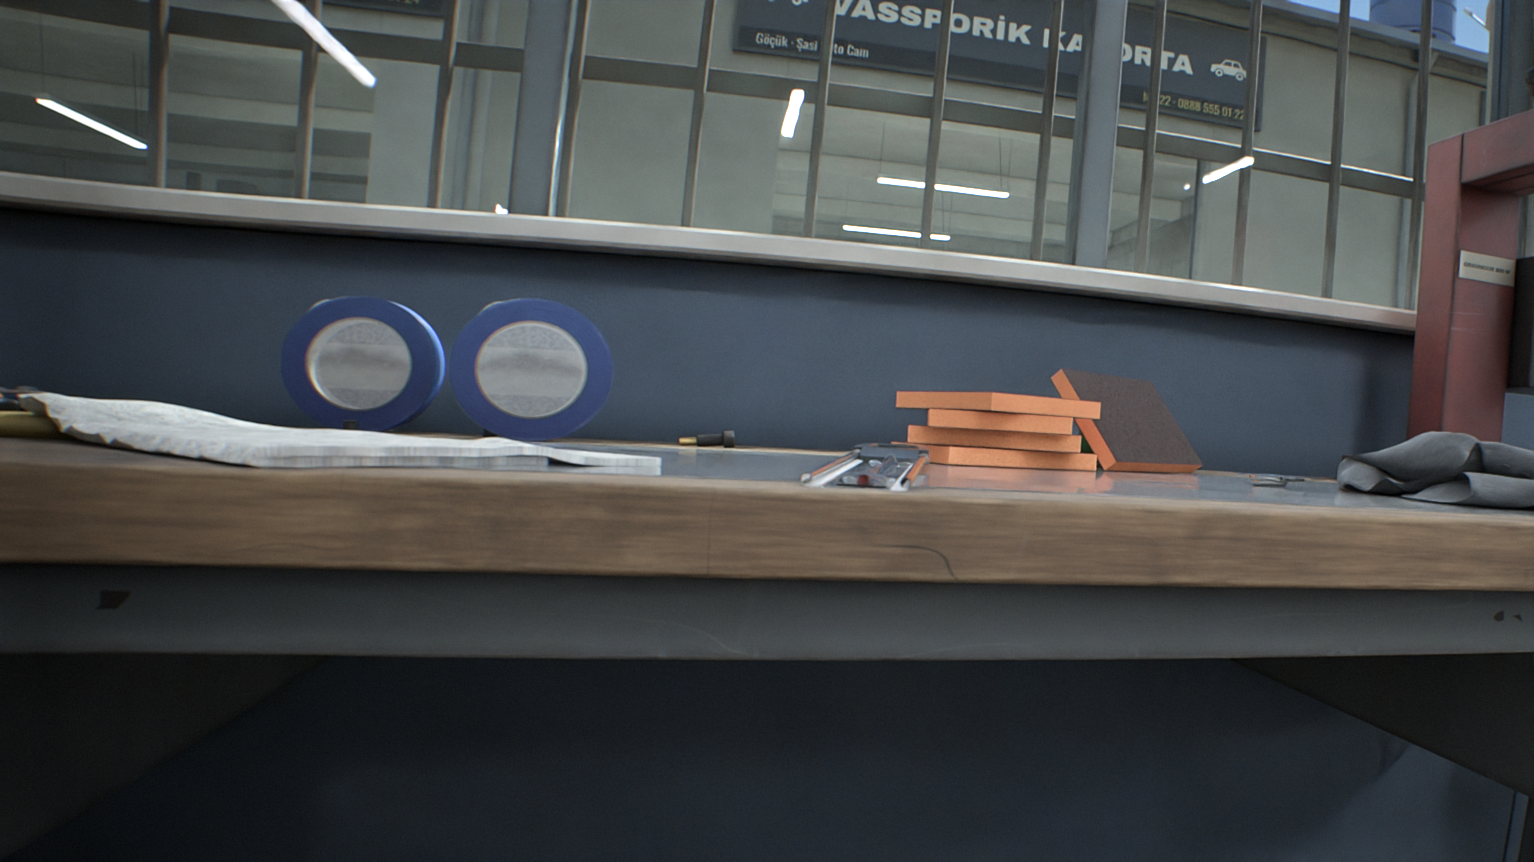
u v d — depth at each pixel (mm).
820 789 1067
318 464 349
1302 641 491
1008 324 1073
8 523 298
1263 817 1244
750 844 1050
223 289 835
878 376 1037
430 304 894
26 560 301
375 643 364
